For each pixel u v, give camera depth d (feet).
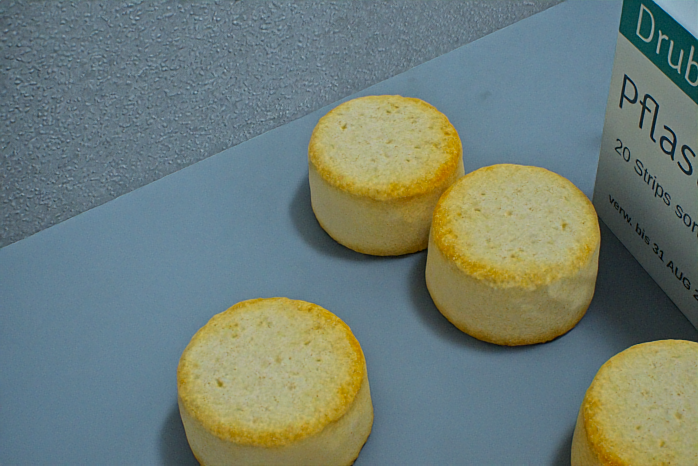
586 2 1.558
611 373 0.979
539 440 1.054
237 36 3.280
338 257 1.236
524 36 1.509
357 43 3.576
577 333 1.142
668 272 1.149
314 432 0.962
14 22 2.841
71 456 1.068
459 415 1.079
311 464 0.988
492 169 1.173
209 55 3.266
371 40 3.603
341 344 1.020
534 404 1.083
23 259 1.259
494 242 1.102
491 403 1.087
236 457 0.974
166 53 3.174
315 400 0.976
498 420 1.072
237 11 3.222
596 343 1.132
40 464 1.064
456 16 3.758
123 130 3.262
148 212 1.303
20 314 1.201
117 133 3.256
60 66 3.002
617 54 1.098
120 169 3.350
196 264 1.240
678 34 0.988
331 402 0.972
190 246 1.260
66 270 1.243
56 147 3.164
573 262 1.078
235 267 1.233
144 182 3.437
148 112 3.272
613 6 1.548
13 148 3.084
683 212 1.082
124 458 1.064
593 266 1.107
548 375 1.107
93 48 3.025
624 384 0.970
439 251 1.116
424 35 3.729
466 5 3.752
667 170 1.083
